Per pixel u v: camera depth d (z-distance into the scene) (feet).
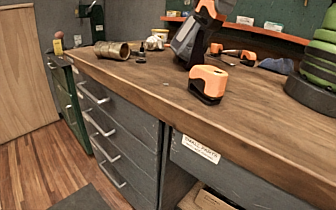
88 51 1.830
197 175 0.918
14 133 3.787
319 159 0.443
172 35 3.221
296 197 0.504
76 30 4.343
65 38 4.178
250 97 0.898
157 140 1.081
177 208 2.332
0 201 2.121
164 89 0.894
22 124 3.949
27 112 3.990
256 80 1.232
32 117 4.177
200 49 1.103
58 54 3.119
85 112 1.787
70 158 3.648
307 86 0.827
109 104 1.432
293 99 0.949
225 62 1.666
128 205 2.803
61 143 4.061
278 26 1.686
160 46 1.904
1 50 2.806
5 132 3.528
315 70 0.792
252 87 1.063
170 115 0.795
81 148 4.021
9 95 3.374
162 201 1.649
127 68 1.211
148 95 0.859
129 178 1.894
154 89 0.885
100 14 3.516
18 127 3.858
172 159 1.038
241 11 2.128
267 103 0.845
